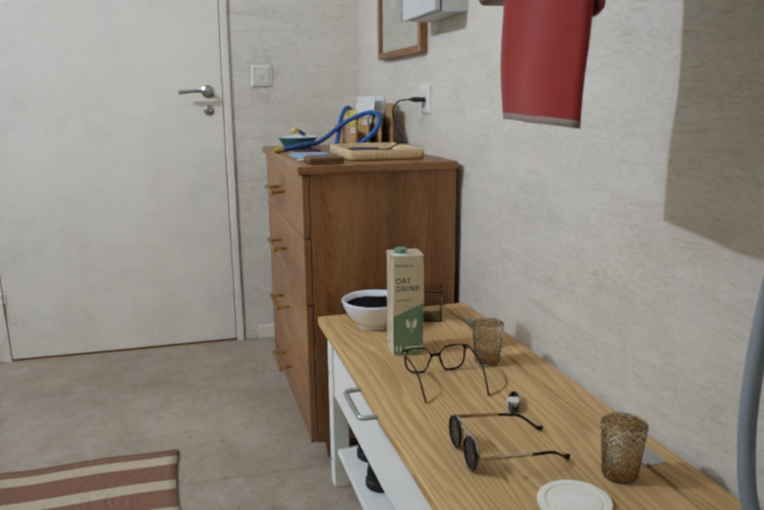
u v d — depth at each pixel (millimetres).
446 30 1837
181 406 2246
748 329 889
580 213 1268
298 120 2748
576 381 1322
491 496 920
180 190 2670
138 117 2566
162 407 2238
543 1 832
